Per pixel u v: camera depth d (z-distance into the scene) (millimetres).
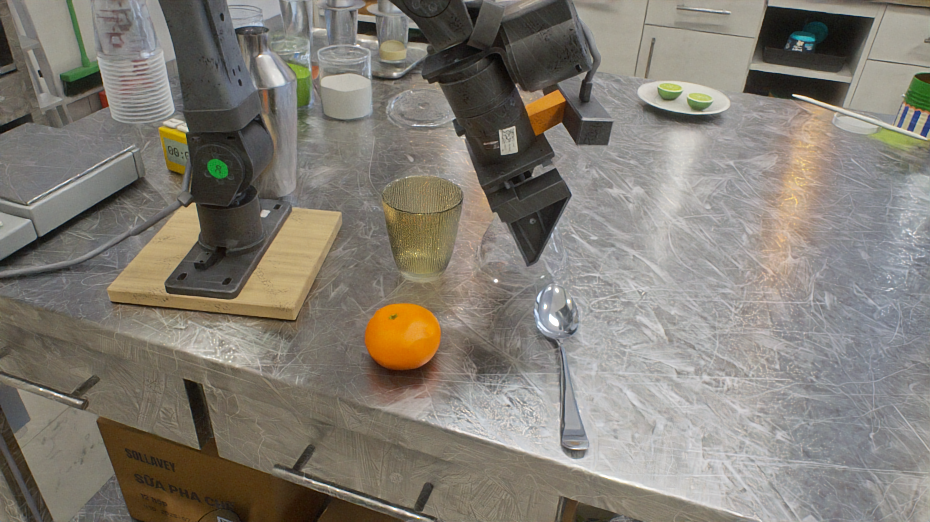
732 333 702
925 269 816
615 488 548
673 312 728
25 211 775
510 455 570
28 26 2750
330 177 954
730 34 2285
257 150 684
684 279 780
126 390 766
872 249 849
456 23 562
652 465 558
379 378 629
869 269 811
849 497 539
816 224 896
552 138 1093
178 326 679
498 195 634
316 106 1167
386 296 732
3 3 2122
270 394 638
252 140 681
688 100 1194
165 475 1115
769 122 1184
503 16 569
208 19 609
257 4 4312
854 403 625
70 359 772
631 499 549
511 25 568
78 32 3045
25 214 777
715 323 715
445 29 566
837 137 1141
